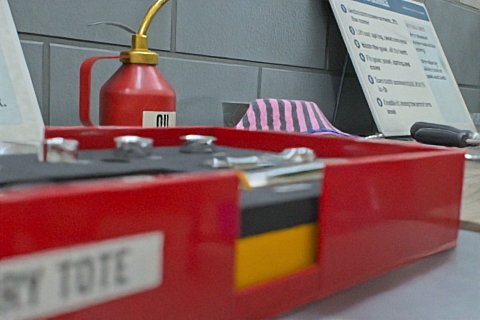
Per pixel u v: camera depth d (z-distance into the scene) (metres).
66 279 0.132
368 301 0.215
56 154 0.270
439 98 1.322
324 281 0.214
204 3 0.938
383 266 0.248
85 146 0.326
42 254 0.128
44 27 0.741
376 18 1.237
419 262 0.272
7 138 0.544
